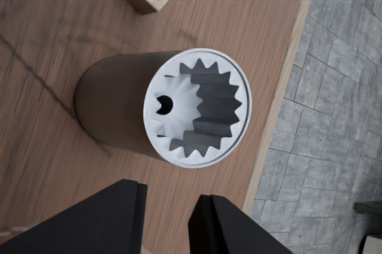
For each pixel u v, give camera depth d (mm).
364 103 2255
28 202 133
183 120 137
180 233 184
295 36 221
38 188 134
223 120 132
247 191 215
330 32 1886
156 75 100
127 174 158
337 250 2332
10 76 122
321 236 2166
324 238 2194
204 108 137
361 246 2567
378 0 2166
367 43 2161
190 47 169
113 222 50
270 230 1815
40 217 136
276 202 1811
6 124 124
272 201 1787
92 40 139
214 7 175
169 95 131
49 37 128
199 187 187
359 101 2209
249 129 206
